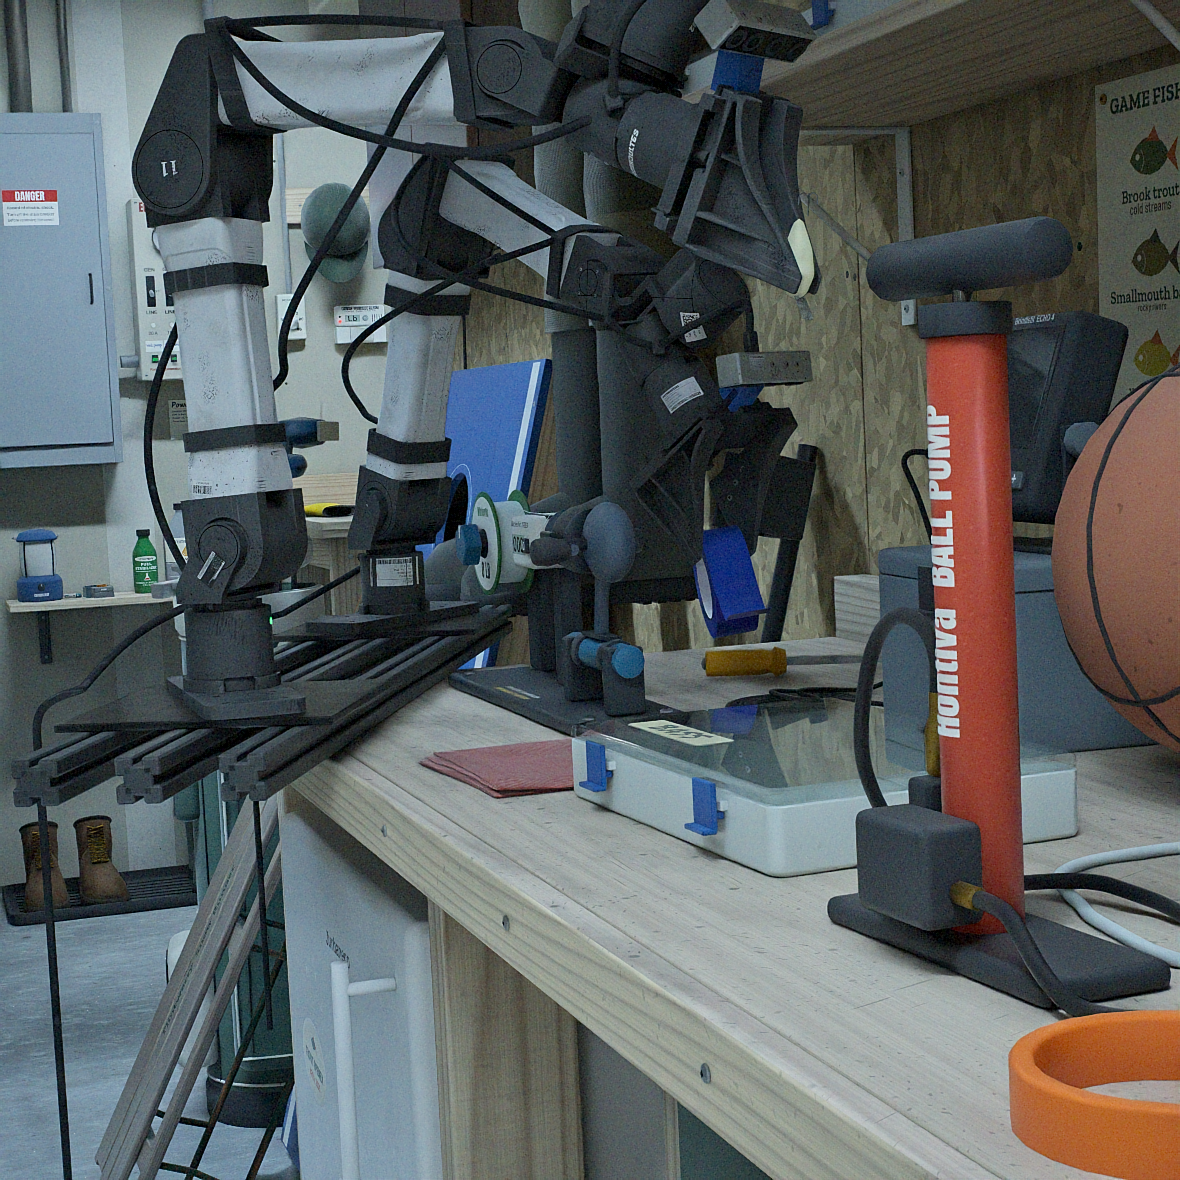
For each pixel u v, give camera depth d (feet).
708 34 4.197
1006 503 2.779
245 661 4.919
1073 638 3.784
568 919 3.175
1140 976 2.624
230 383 4.852
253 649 4.930
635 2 4.280
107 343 17.103
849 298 6.836
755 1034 2.545
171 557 17.302
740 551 5.664
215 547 4.840
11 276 16.806
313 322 17.946
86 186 16.949
